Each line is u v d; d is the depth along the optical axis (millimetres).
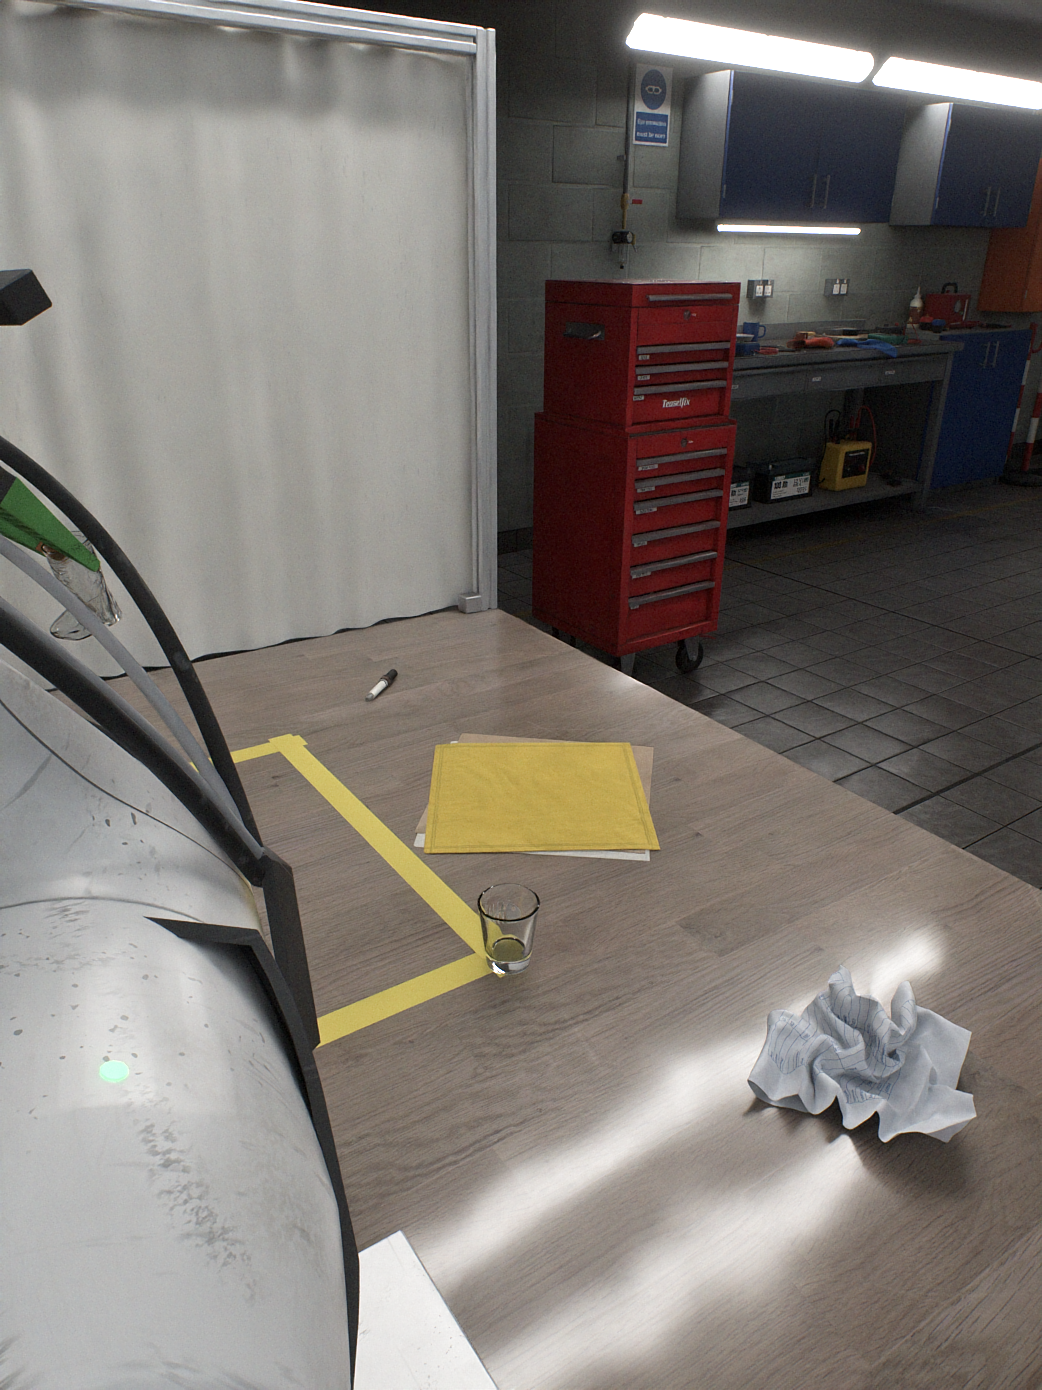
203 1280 155
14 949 204
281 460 1389
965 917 880
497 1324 543
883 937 853
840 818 1033
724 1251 584
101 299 1196
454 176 1384
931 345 5025
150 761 236
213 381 1298
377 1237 590
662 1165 638
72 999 192
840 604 4077
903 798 2626
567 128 4155
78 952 206
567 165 4213
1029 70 5706
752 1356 529
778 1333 540
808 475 5115
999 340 5681
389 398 1447
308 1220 182
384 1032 744
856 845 986
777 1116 675
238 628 1438
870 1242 590
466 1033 744
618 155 4340
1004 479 6258
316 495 1422
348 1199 613
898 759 2828
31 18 1070
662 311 2760
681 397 2936
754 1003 777
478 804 1046
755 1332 540
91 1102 170
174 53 1148
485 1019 758
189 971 215
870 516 5453
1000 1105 686
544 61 3996
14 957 202
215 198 1223
